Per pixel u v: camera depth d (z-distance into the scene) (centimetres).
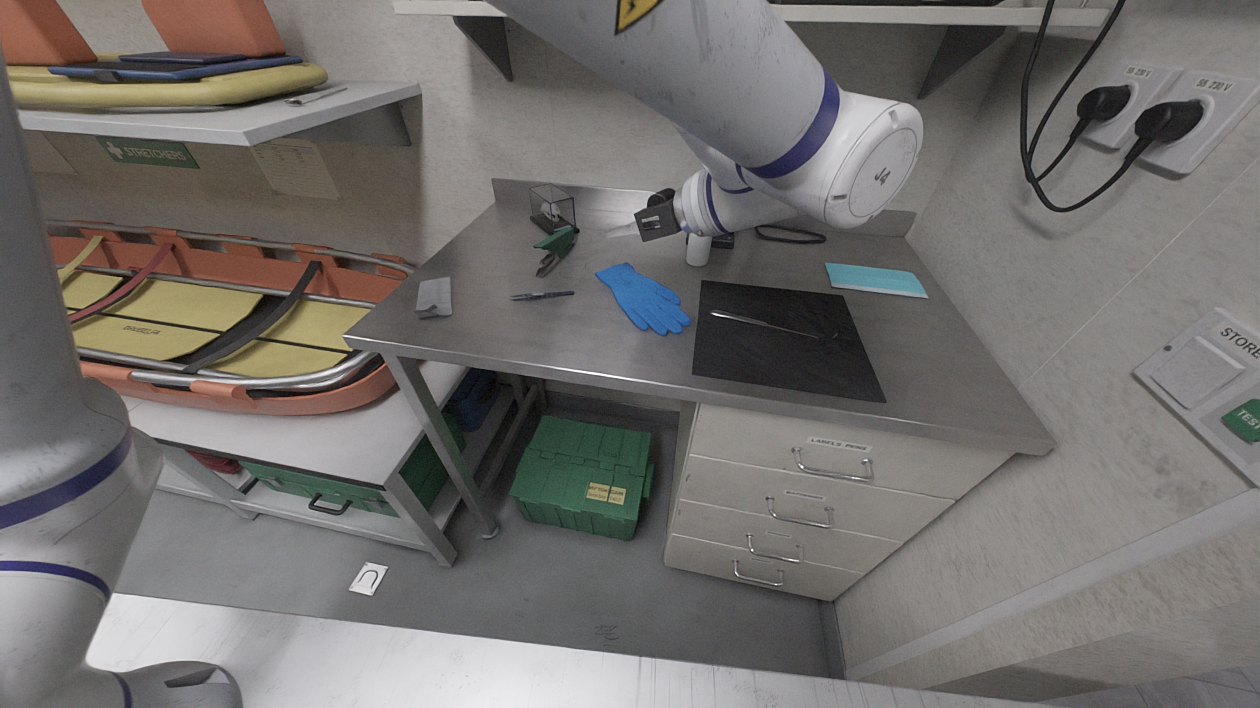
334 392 88.5
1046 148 59.8
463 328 66.7
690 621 110.8
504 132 97.0
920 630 72.3
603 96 87.6
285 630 47.3
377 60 91.8
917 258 86.1
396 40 88.3
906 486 65.4
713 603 114.1
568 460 125.7
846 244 90.8
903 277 79.6
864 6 53.4
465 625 109.7
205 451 92.8
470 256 85.2
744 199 50.0
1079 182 53.9
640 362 60.8
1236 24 39.7
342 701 42.6
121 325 119.6
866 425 54.7
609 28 19.8
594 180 100.5
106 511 36.3
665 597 115.2
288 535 127.5
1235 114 38.1
